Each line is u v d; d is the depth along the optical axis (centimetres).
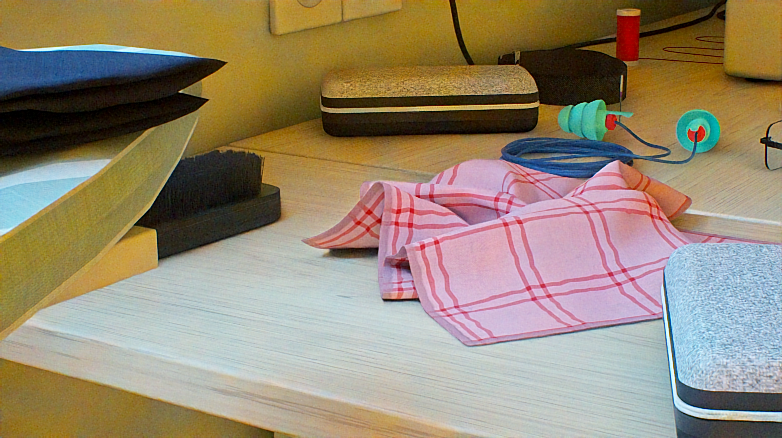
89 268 40.3
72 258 38.5
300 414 66.2
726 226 89.0
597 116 110.1
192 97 45.3
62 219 37.6
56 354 74.3
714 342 58.0
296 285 79.6
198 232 86.2
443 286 76.0
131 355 71.3
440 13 136.9
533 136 113.3
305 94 122.1
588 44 154.0
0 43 95.5
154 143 45.8
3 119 40.5
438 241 76.4
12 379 100.2
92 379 73.2
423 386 65.8
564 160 105.6
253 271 82.0
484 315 74.2
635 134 113.5
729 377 56.6
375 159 106.6
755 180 99.5
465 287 76.1
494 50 145.7
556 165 100.4
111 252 43.4
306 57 121.6
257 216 89.9
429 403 64.0
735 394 56.6
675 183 99.0
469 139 112.5
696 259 68.2
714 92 129.3
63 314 75.7
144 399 111.2
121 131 42.8
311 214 92.9
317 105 123.6
